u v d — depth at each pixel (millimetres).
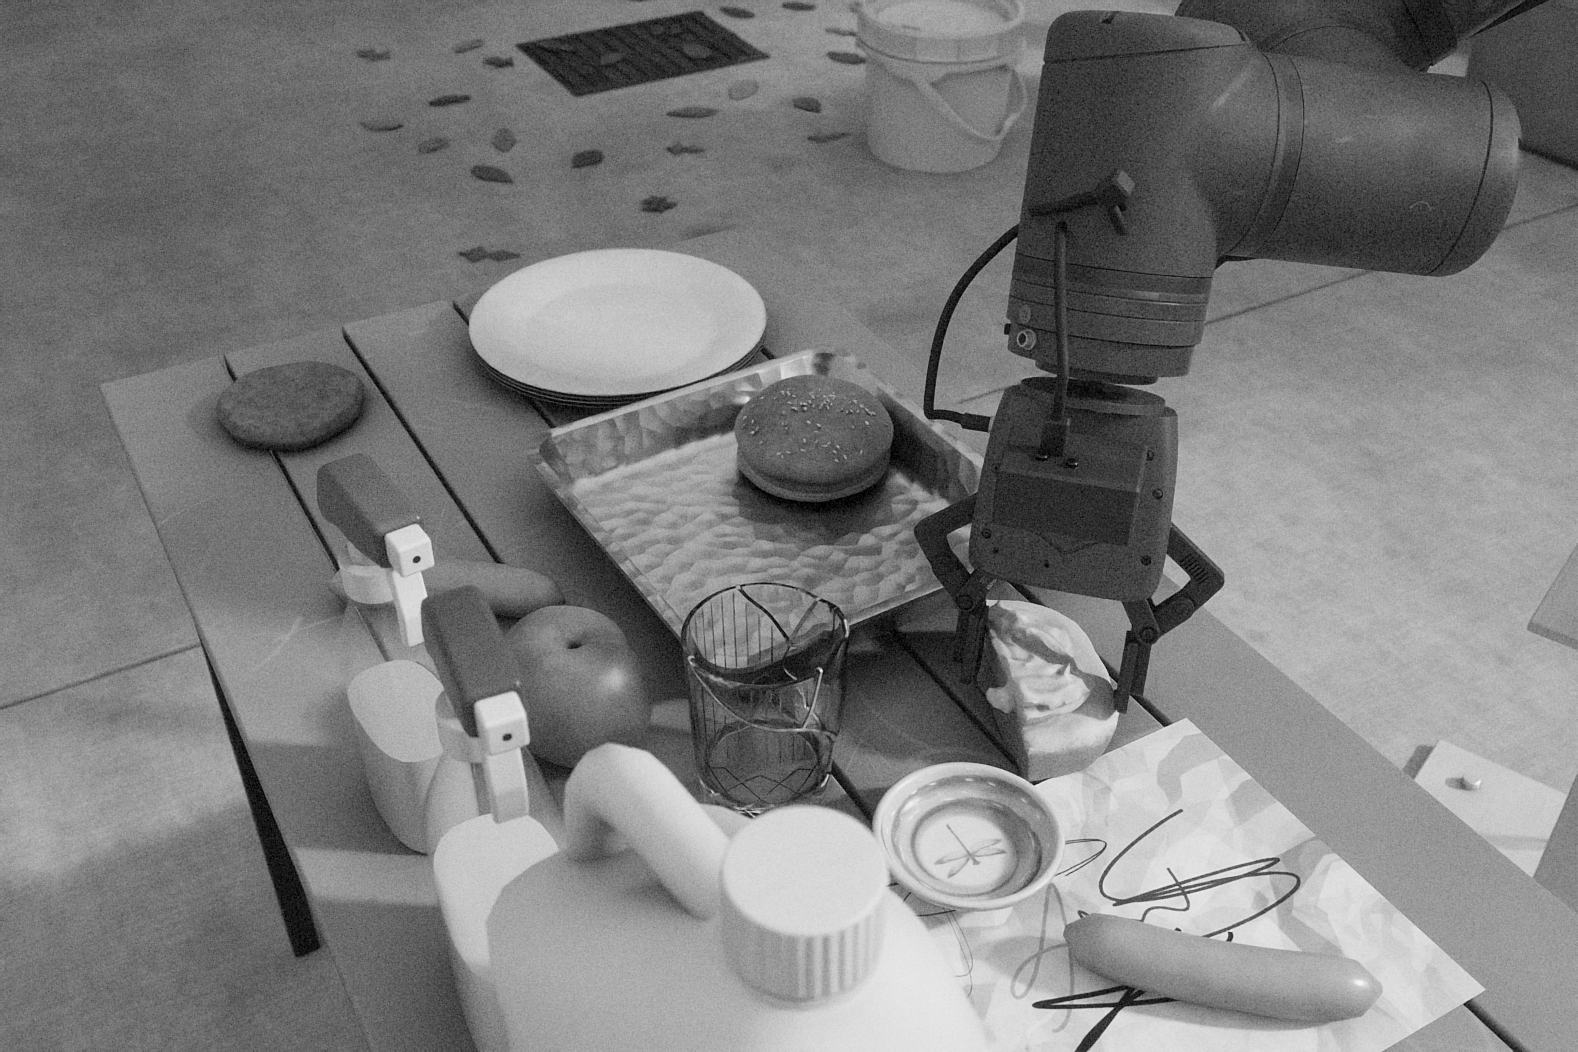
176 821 1644
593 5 3663
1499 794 1670
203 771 1701
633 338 1193
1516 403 2310
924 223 2771
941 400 1150
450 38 3484
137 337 2436
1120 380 786
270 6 3638
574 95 3227
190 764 1709
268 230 2730
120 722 1761
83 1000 1467
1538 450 2212
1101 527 732
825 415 1032
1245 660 925
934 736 873
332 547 1006
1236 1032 721
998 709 872
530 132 3076
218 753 1723
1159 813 828
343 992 1475
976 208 2820
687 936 456
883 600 963
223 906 1555
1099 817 825
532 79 3296
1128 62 732
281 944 1519
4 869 1592
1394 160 755
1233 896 784
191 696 1795
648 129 3092
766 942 403
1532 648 1876
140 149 2996
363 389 1136
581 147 3021
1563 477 2160
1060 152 758
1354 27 829
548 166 2951
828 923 401
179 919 1542
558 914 515
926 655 926
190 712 1774
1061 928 767
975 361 2396
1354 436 2238
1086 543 808
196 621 949
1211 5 903
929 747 866
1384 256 789
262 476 1068
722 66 3353
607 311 1226
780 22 3581
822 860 417
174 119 3112
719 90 3255
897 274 2619
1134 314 758
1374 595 1953
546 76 3310
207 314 2495
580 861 554
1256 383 2350
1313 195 757
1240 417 2276
